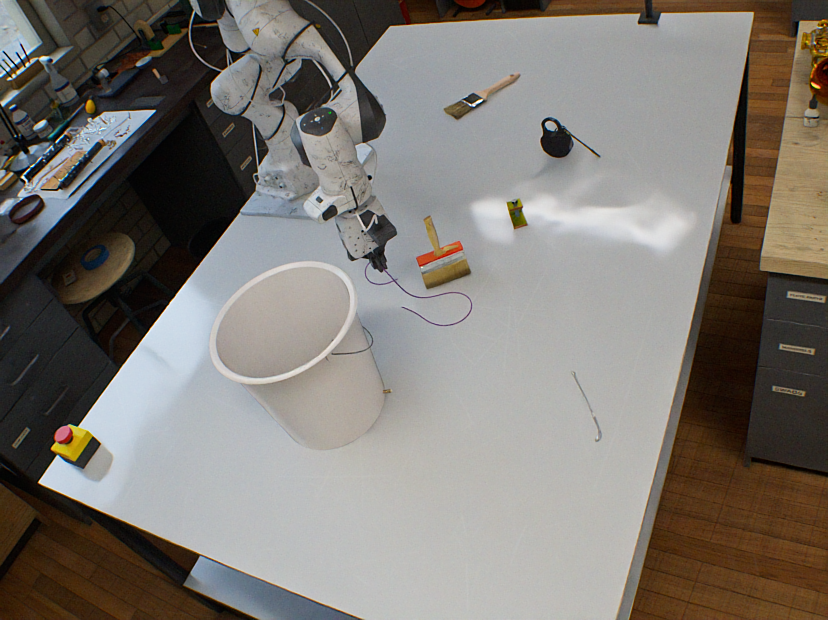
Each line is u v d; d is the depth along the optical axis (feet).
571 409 4.108
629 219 5.003
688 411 6.768
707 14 6.566
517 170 5.727
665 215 4.930
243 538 4.140
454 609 3.518
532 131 6.030
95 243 8.369
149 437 4.900
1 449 6.696
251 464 4.493
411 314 4.980
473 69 7.014
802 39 5.152
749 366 6.893
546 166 5.659
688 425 6.672
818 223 4.211
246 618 6.608
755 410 5.462
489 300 4.862
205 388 5.066
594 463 3.839
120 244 8.181
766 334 4.789
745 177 8.650
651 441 3.827
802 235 4.186
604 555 3.486
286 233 6.035
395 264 5.377
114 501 4.599
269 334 4.530
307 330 4.657
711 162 5.161
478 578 3.592
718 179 5.022
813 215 4.265
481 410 4.282
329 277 4.258
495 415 4.230
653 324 4.341
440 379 4.527
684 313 4.329
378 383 4.416
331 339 4.721
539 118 6.131
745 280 7.604
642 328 4.345
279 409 4.040
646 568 5.899
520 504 3.803
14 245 6.771
